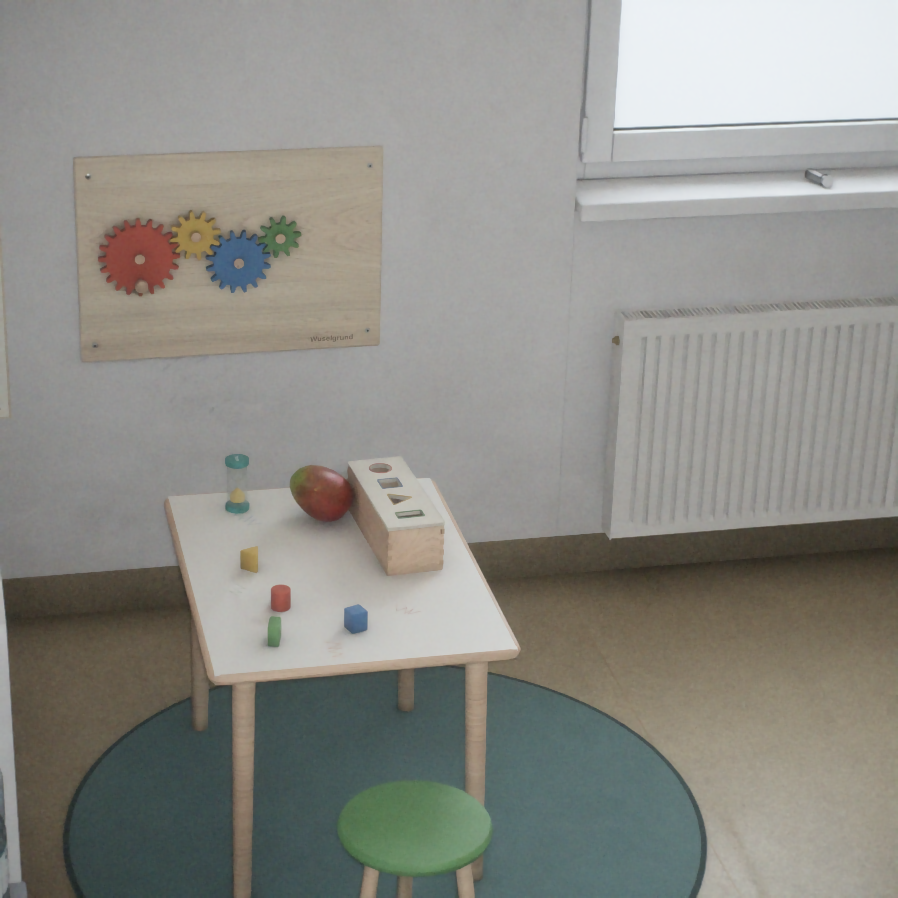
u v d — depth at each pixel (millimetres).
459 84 4782
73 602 5079
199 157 4700
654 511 5218
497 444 5163
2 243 4699
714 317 5042
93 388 4879
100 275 4758
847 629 5133
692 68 5031
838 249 5154
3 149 4617
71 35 4551
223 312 4856
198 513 4406
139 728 4639
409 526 4156
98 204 4692
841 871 4260
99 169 4662
